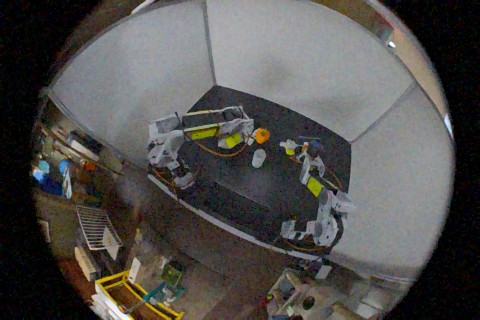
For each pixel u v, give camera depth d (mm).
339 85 518
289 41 449
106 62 169
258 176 701
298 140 469
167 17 247
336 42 307
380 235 238
